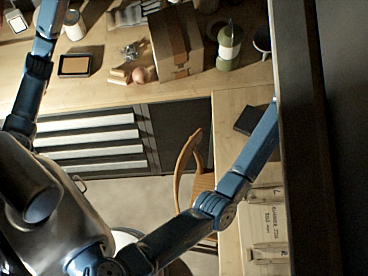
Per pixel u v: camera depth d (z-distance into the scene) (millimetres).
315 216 306
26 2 1757
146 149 2075
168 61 1444
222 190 1228
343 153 280
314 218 306
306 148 320
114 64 1642
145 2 1634
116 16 1649
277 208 1349
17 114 1242
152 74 1591
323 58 314
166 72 1506
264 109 1452
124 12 1647
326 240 295
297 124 330
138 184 2513
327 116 309
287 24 351
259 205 1366
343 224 284
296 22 343
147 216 2454
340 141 284
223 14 1574
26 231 973
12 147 829
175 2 1615
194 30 1420
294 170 328
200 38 1408
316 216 305
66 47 1717
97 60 1666
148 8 1626
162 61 1439
